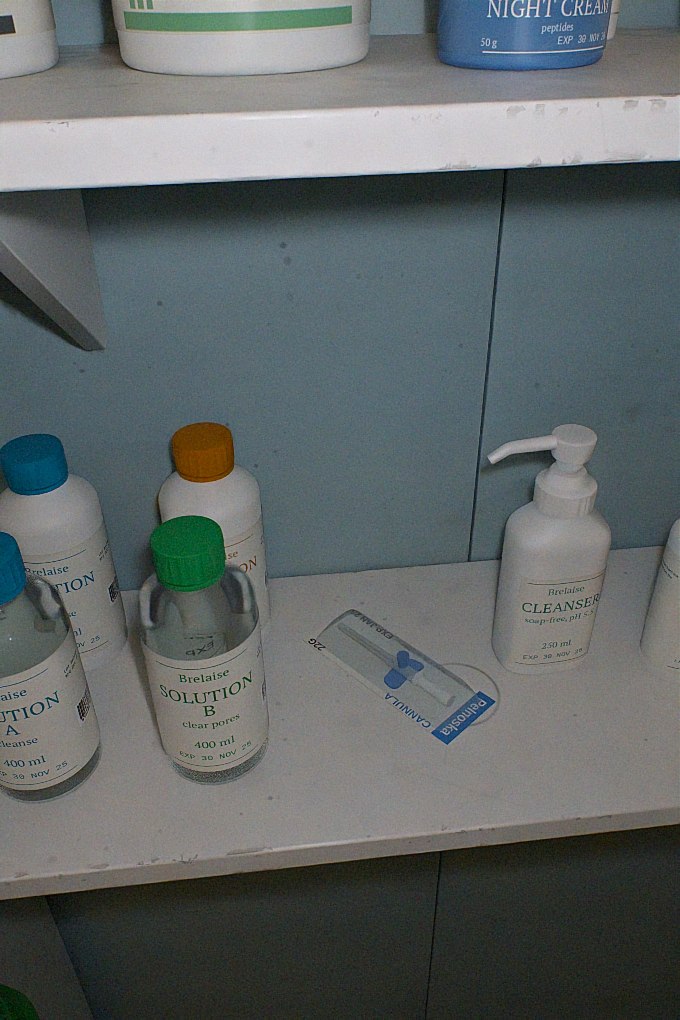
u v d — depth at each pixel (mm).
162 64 285
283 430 528
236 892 822
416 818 428
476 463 559
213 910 835
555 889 885
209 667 393
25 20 286
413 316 494
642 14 415
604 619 550
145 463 531
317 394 516
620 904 919
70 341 480
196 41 276
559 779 446
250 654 408
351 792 441
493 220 466
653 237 482
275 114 222
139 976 893
